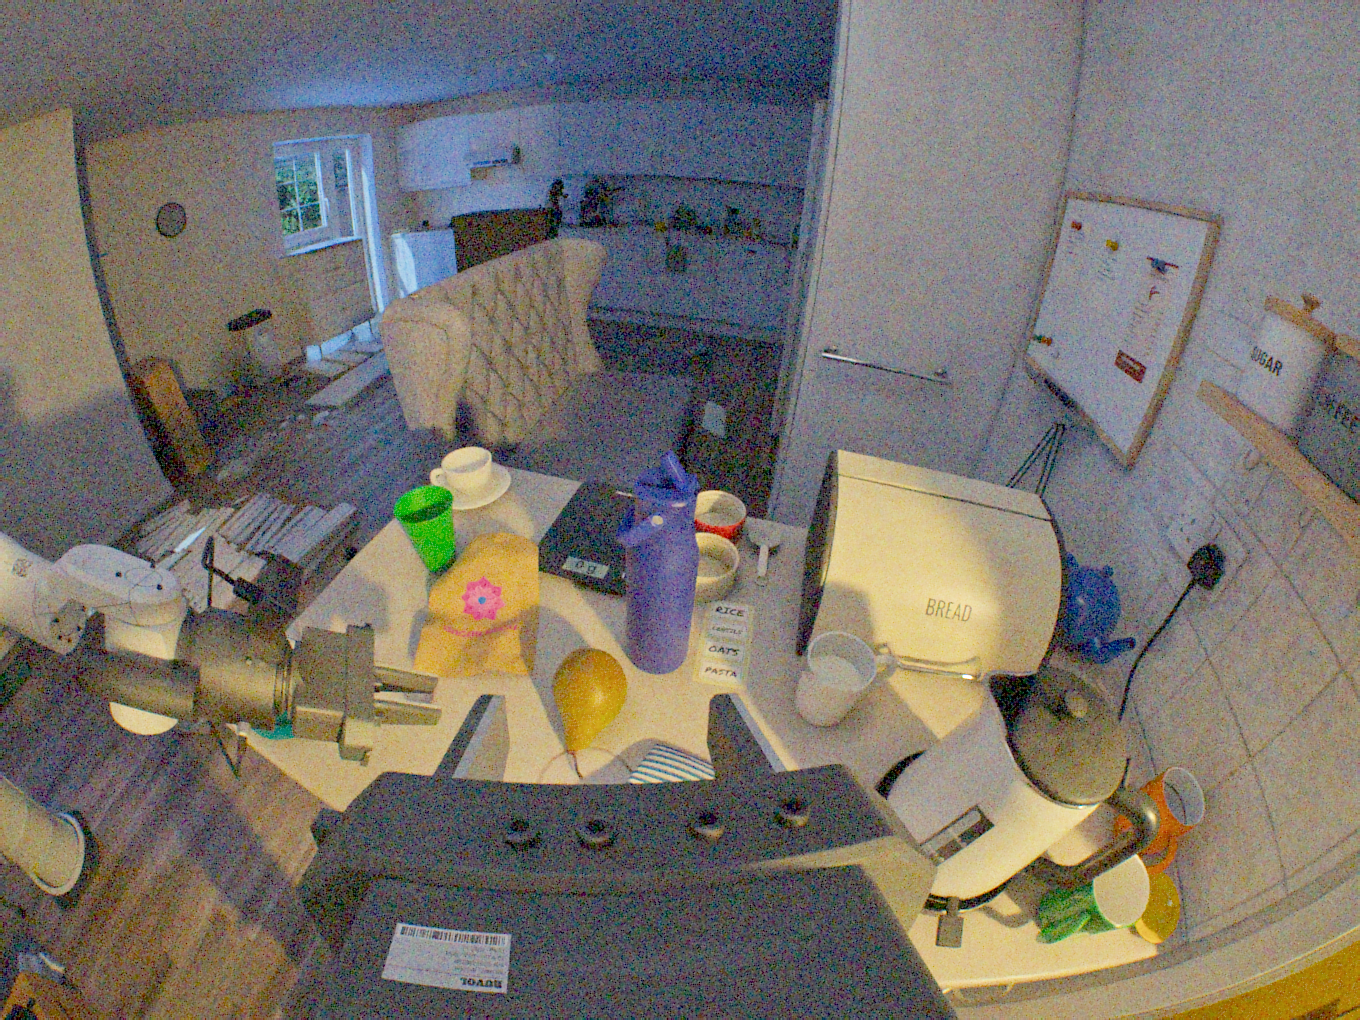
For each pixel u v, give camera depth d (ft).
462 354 3.596
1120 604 1.695
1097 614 1.668
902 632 1.733
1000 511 1.838
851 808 0.239
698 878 0.197
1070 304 2.661
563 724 1.495
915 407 4.134
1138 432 1.879
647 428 6.086
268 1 2.994
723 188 13.577
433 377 3.711
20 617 0.461
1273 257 0.872
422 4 4.808
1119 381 2.092
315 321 11.873
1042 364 3.072
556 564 2.154
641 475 1.446
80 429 4.578
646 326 14.997
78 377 4.352
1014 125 2.566
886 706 1.689
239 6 2.752
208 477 7.397
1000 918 0.981
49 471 4.007
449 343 3.510
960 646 1.692
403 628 1.849
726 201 13.794
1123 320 2.042
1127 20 1.335
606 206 14.756
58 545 4.270
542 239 8.602
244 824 2.982
